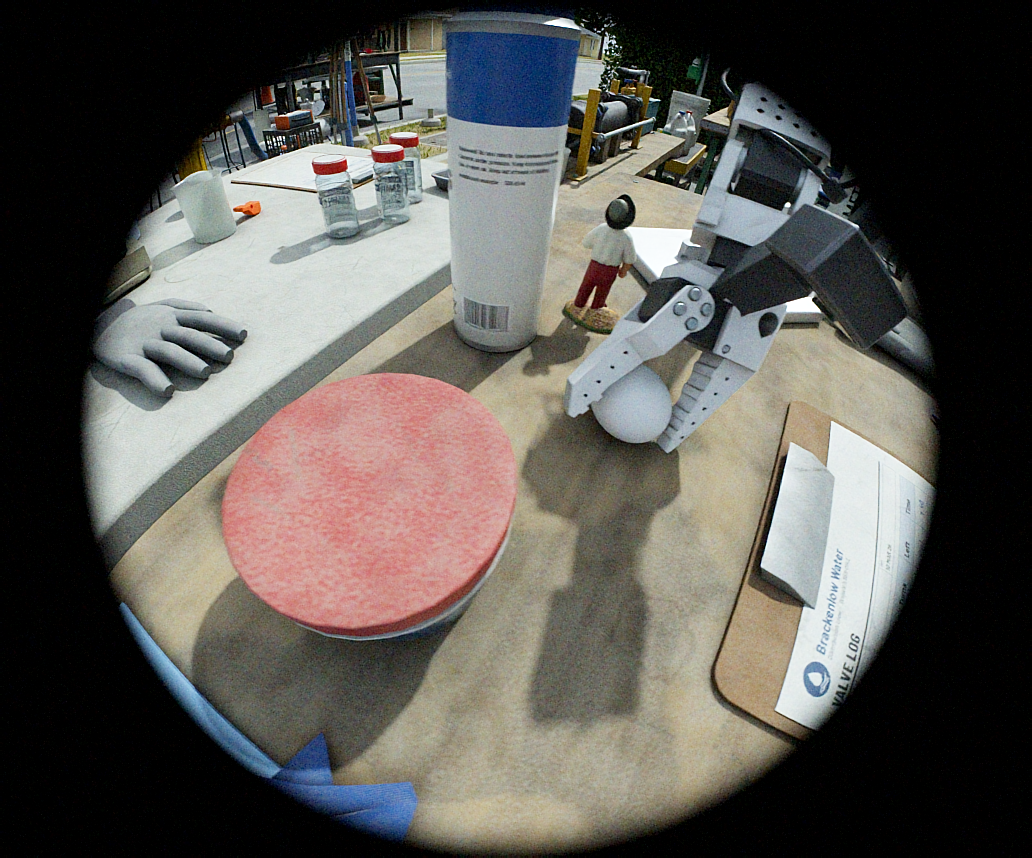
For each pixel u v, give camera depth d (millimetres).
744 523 201
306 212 568
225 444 307
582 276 360
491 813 117
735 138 174
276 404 342
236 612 154
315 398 145
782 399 270
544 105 162
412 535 114
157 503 266
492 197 193
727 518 203
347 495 121
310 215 561
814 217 114
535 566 180
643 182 591
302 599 98
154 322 331
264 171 706
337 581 103
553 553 184
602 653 157
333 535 112
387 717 136
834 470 225
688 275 176
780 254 124
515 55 142
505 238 211
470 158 181
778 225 163
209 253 475
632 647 159
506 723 138
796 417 254
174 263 458
